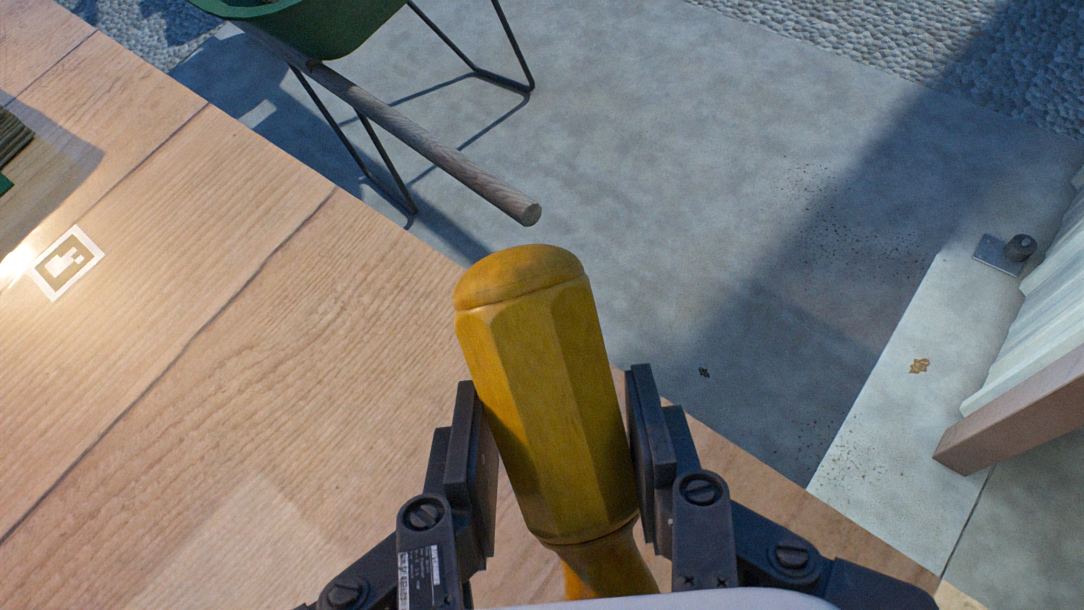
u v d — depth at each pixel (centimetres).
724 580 11.6
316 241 51.4
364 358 46.1
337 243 51.0
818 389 125.6
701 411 127.3
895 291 131.9
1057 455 113.7
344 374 45.7
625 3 181.1
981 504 112.3
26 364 50.5
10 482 46.1
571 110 166.7
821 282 135.2
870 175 144.7
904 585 12.0
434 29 168.4
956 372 122.9
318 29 117.2
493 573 38.3
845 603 11.8
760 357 130.2
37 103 65.0
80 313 52.0
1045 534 108.6
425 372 44.8
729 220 145.2
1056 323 98.5
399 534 13.2
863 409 122.6
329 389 45.4
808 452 120.7
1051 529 108.8
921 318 128.5
